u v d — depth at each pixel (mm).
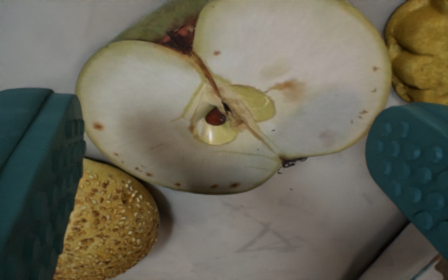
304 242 186
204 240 189
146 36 84
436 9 100
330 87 88
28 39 120
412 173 62
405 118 64
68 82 130
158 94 91
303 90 89
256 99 91
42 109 50
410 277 158
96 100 93
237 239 187
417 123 61
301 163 151
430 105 64
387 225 174
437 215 56
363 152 146
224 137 100
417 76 109
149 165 107
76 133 55
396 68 113
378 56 82
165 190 165
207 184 112
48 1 112
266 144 100
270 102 91
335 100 90
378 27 113
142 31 85
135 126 98
